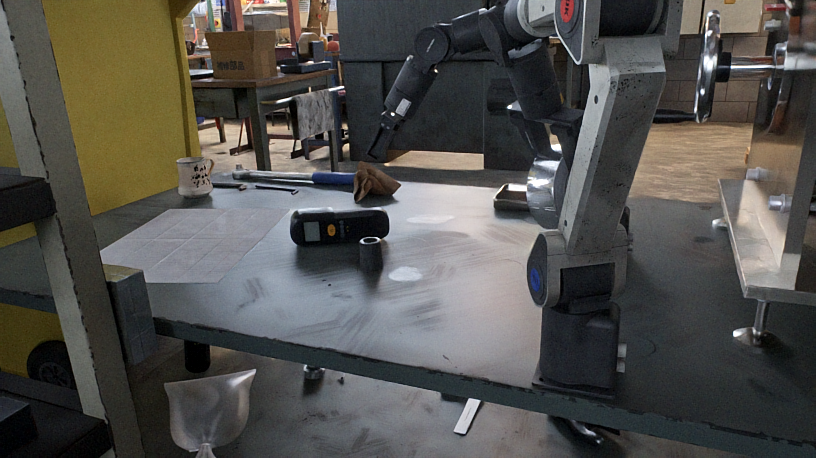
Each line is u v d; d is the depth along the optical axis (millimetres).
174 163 2125
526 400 711
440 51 958
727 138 5060
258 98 2314
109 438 829
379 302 899
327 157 4909
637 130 533
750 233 873
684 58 5763
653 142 5016
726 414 621
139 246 1172
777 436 587
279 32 6720
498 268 1006
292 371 1527
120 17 1818
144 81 1942
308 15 6518
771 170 868
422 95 1010
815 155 694
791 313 823
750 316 818
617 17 505
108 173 1798
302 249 1126
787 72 783
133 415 861
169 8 2051
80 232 753
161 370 1554
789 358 717
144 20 1928
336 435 1282
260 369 1541
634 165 558
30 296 979
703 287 909
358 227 1136
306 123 2477
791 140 756
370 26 4282
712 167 4136
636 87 504
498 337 787
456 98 4271
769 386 665
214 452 1245
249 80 2331
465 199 1404
